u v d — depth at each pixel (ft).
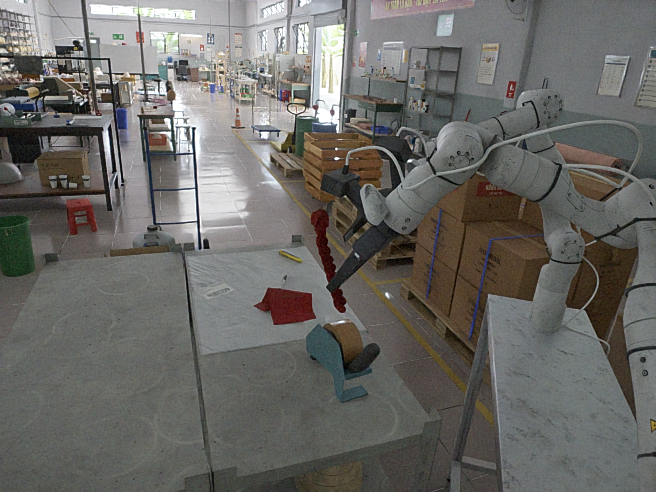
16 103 19.695
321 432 2.827
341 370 3.010
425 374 8.651
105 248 13.179
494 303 5.130
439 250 9.941
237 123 35.397
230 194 18.845
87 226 14.700
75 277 4.513
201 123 36.733
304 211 17.293
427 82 28.854
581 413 3.526
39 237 13.652
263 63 72.894
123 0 78.899
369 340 3.792
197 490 2.415
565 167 2.252
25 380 3.085
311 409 3.010
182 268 4.839
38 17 68.504
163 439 2.698
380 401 3.117
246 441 2.726
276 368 3.386
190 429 2.785
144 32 81.942
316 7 45.752
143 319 3.889
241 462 2.580
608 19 16.647
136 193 18.295
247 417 2.909
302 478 3.460
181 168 22.507
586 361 4.176
